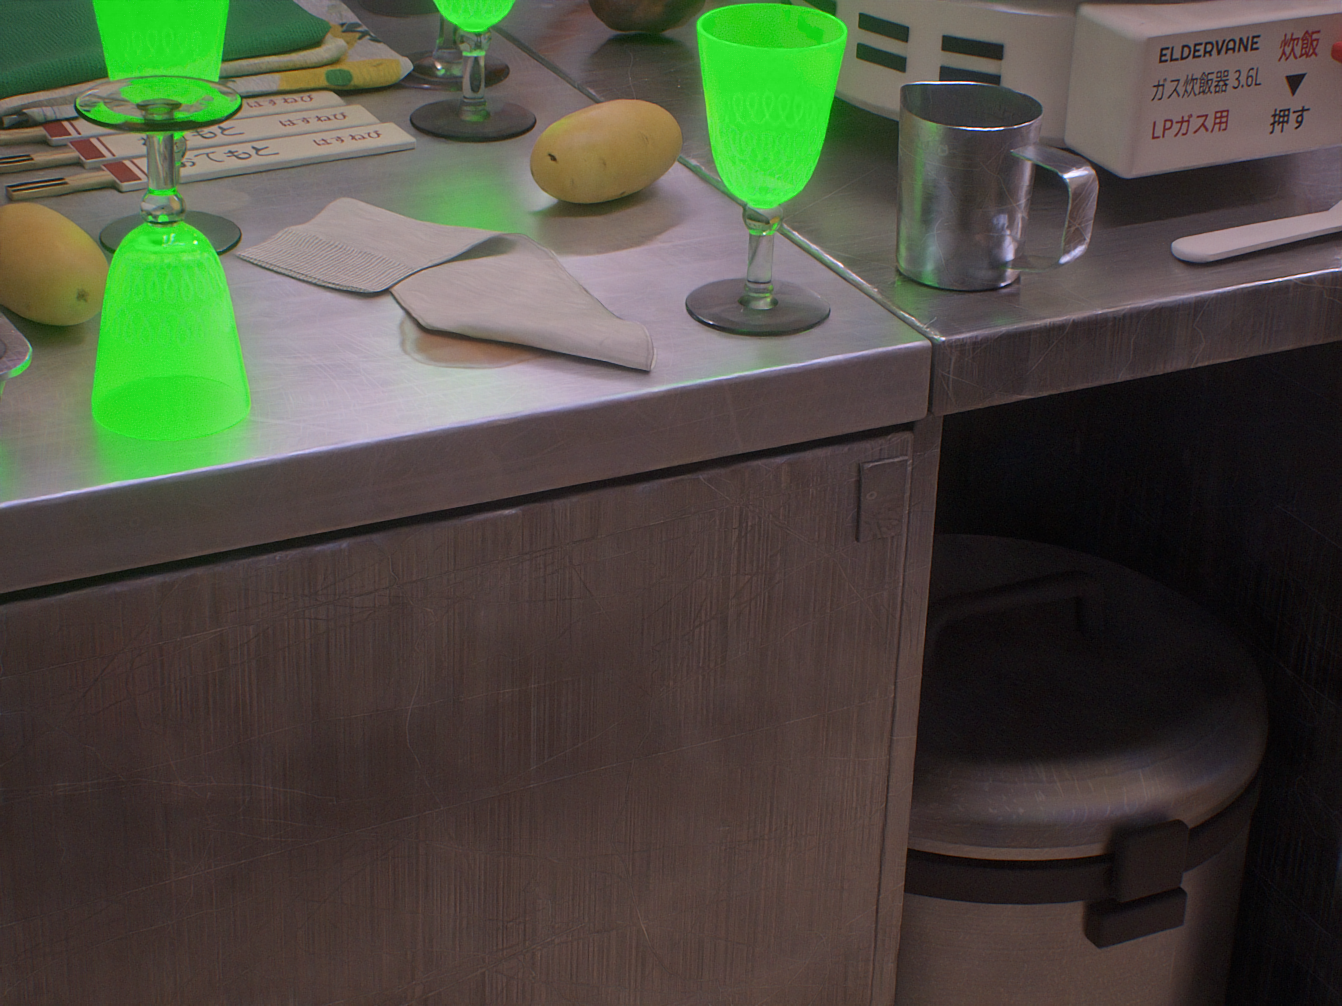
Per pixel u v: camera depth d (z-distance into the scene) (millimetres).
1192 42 1474
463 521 1296
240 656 1271
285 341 1341
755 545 1374
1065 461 2075
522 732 1357
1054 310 1405
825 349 1355
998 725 1717
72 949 1294
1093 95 1500
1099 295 1424
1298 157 1607
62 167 1525
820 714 1434
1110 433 2020
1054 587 1782
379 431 1261
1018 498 2139
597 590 1343
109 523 1213
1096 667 1778
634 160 1489
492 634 1327
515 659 1338
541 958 1418
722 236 1473
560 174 1476
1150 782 1696
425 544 1291
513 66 1693
